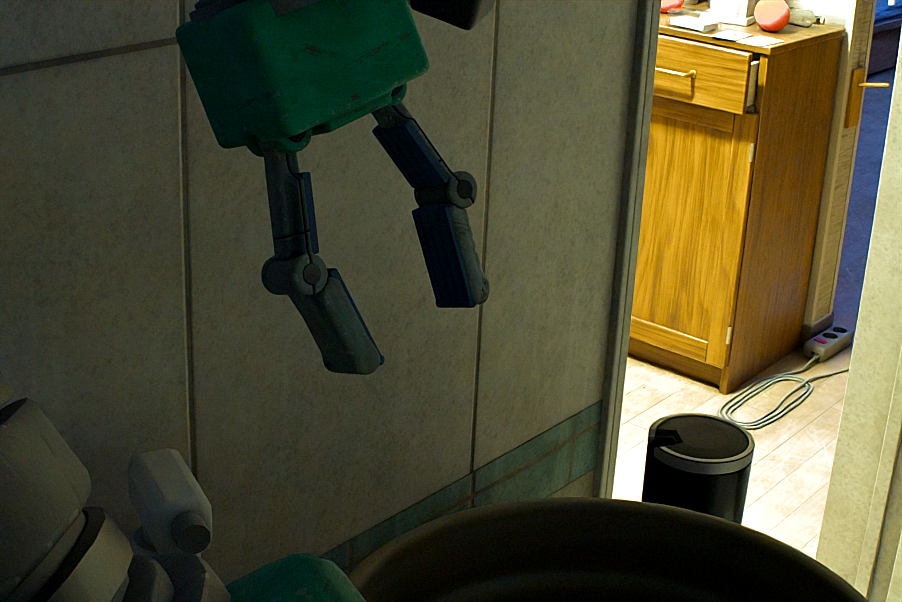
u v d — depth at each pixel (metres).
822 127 3.103
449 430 0.932
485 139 0.873
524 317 0.965
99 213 0.652
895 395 1.850
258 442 0.785
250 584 0.101
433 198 0.547
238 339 0.750
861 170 4.859
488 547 0.666
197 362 0.730
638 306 3.161
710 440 0.754
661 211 3.051
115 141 0.647
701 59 2.824
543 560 0.679
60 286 0.645
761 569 0.647
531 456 1.023
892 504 1.908
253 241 0.738
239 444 0.773
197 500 0.623
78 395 0.672
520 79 0.884
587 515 0.674
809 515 2.599
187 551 0.611
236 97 0.490
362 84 0.495
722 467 0.734
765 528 2.550
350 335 0.509
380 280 0.830
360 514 0.880
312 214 0.499
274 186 0.500
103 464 0.697
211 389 0.744
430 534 0.643
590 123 0.962
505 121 0.884
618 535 0.676
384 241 0.823
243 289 0.742
